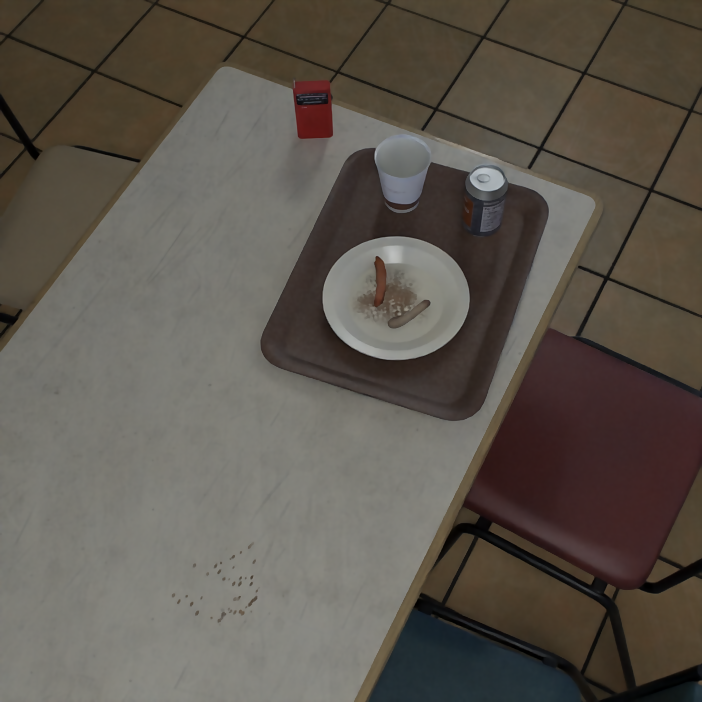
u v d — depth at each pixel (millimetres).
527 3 3016
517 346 1583
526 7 3008
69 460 1507
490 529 2223
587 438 1837
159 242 1697
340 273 1631
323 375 1541
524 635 2110
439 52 2927
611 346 2440
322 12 3018
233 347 1595
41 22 3026
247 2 3047
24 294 2017
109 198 2131
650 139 2751
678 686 1309
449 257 1638
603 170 2703
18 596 1408
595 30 2955
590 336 2455
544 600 2144
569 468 1810
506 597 2149
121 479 1490
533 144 2753
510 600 2146
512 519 1765
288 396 1550
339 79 2885
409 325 1598
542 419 1857
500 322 1582
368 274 1647
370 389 1528
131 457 1507
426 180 1740
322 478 1483
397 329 1595
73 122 2830
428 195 1728
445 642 1663
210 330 1611
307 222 1710
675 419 1848
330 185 1747
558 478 1800
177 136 1809
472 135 2772
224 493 1475
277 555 1428
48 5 3061
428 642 1663
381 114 2817
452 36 2957
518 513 1769
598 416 1858
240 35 2982
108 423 1535
